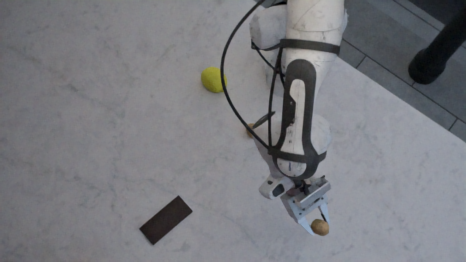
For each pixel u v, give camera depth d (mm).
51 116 1501
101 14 1579
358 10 2616
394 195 1468
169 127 1501
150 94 1523
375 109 1527
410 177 1482
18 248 1412
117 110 1509
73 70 1535
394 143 1504
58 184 1455
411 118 1523
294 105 904
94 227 1429
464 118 2494
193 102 1520
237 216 1445
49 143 1482
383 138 1507
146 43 1560
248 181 1469
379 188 1472
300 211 1138
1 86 1518
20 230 1423
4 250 1410
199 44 1563
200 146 1489
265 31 1167
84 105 1510
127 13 1582
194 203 1451
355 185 1473
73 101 1513
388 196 1467
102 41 1558
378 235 1441
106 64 1542
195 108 1516
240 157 1484
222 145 1492
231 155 1485
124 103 1515
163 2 1593
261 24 1164
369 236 1440
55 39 1557
